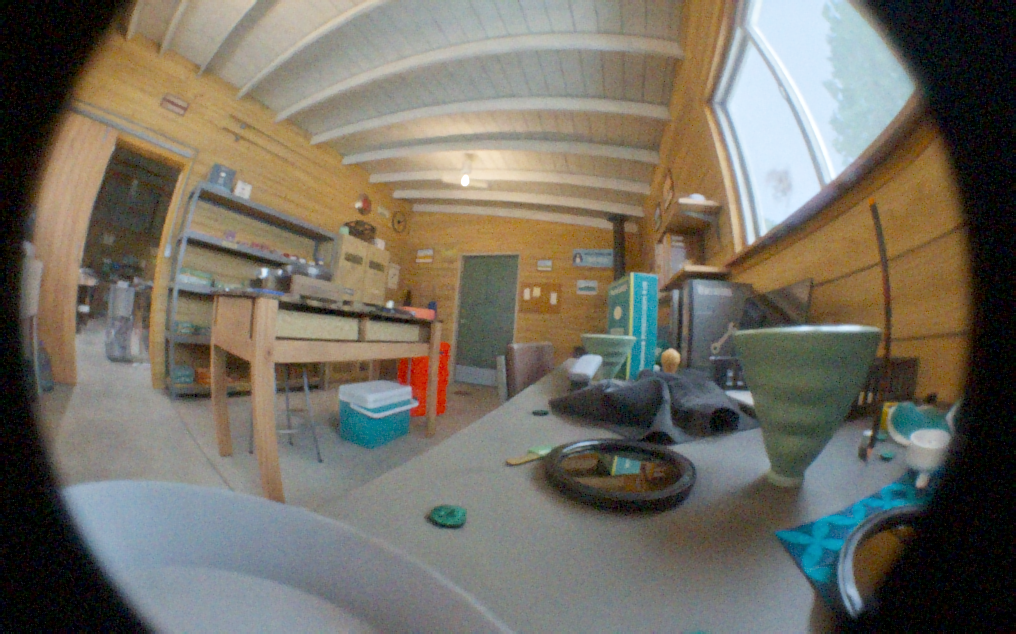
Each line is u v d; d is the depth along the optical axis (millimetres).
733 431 217
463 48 1470
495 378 4442
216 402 1022
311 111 2359
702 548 74
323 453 1465
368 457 1563
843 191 278
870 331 58
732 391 393
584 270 4109
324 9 1056
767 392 112
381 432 1792
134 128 745
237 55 1239
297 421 1856
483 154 3043
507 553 90
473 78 1845
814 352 82
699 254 1309
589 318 4014
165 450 725
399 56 1632
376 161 3572
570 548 93
